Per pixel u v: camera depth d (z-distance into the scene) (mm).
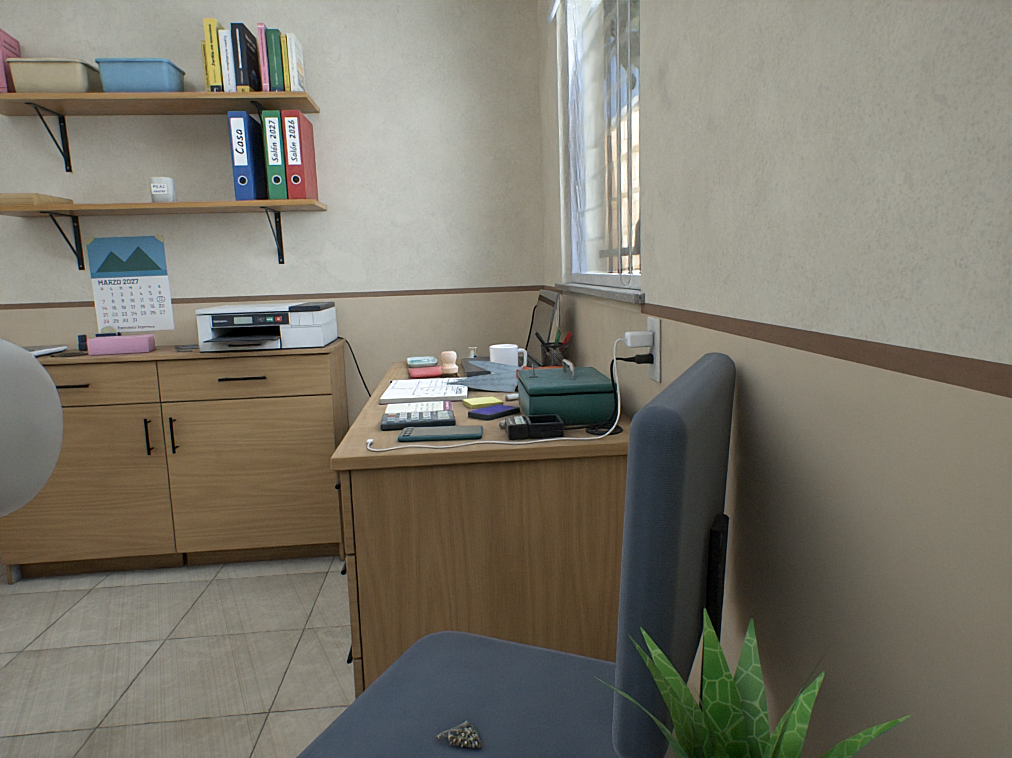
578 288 1924
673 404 593
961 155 502
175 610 2273
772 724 859
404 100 2689
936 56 523
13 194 2406
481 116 2718
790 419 772
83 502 2482
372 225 2746
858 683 665
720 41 923
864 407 631
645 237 1315
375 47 2655
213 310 2408
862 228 623
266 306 2478
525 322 2844
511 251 2799
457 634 1144
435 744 869
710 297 995
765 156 805
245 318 2426
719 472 826
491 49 2686
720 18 920
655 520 576
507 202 2771
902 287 571
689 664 724
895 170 574
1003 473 476
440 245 2776
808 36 702
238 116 2427
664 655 554
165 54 2607
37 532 2486
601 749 860
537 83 2716
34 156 2624
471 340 2838
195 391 2456
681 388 657
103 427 2451
